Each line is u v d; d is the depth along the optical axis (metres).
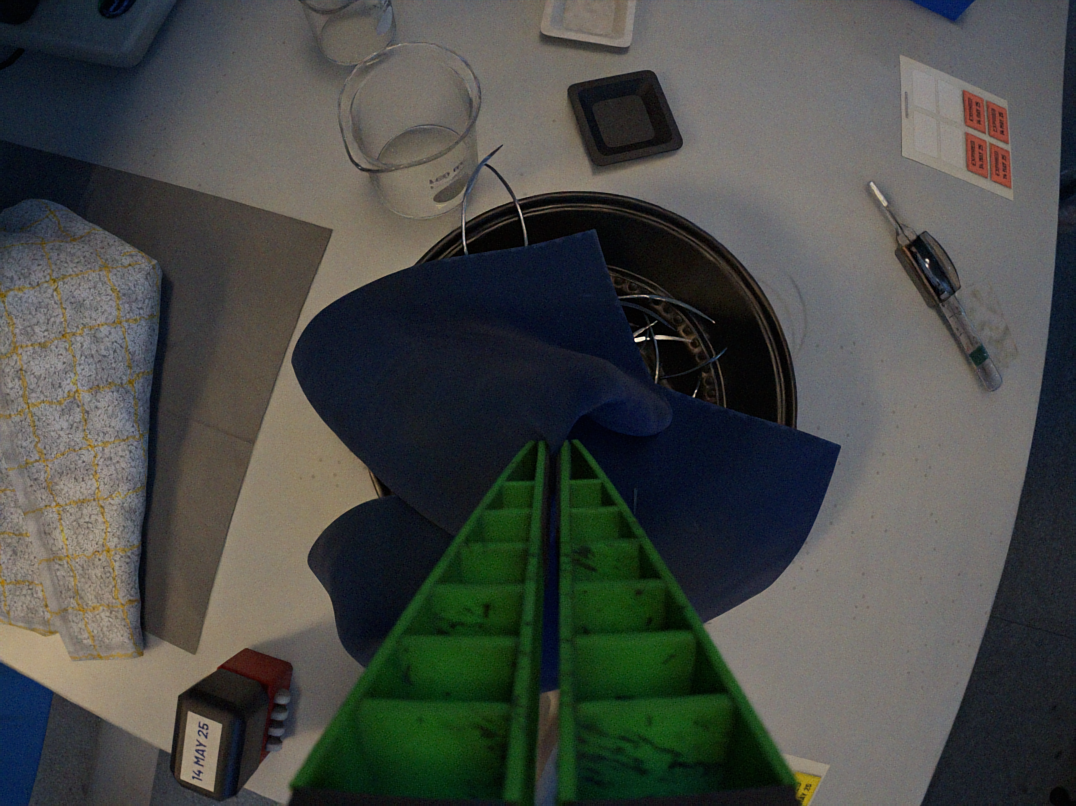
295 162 0.310
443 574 0.116
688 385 0.288
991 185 0.333
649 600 0.109
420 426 0.208
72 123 0.306
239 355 0.299
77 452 0.259
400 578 0.244
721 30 0.331
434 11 0.323
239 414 0.297
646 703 0.080
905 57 0.338
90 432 0.259
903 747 0.299
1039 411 1.273
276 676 0.265
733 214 0.320
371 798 0.065
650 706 0.080
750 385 0.275
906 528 0.310
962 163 0.333
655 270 0.282
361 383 0.225
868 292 0.321
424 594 0.108
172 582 0.287
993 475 0.316
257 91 0.313
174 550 0.288
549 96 0.321
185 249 0.302
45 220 0.271
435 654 0.096
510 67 0.321
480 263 0.262
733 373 0.279
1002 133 0.337
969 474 0.315
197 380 0.297
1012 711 1.204
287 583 0.291
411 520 0.251
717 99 0.326
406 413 0.210
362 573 0.243
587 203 0.271
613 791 0.084
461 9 0.324
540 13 0.326
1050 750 1.200
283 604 0.290
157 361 0.296
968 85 0.339
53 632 0.268
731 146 0.324
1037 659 1.219
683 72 0.327
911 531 0.310
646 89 0.318
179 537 0.289
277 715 0.259
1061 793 1.177
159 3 0.295
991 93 0.341
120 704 0.279
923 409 0.317
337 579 0.247
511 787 0.067
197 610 0.286
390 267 0.308
